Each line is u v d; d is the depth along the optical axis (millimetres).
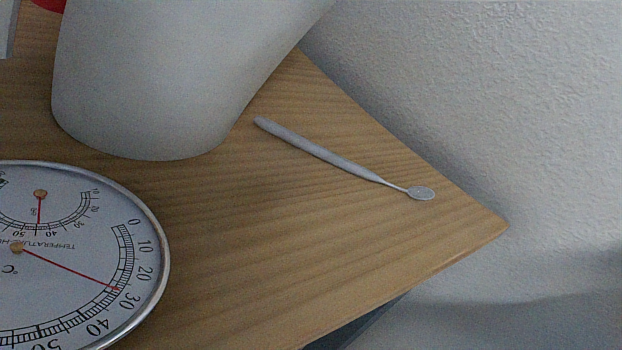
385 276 196
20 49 123
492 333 376
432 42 428
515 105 391
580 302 351
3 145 83
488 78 402
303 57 442
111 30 107
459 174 403
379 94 446
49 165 91
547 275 364
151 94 134
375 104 446
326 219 215
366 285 180
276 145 253
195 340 87
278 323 122
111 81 118
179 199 148
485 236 304
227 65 160
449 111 413
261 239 165
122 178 130
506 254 380
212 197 167
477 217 328
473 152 400
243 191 189
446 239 270
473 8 416
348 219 228
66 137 118
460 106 410
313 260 175
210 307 106
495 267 382
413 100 429
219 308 109
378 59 451
